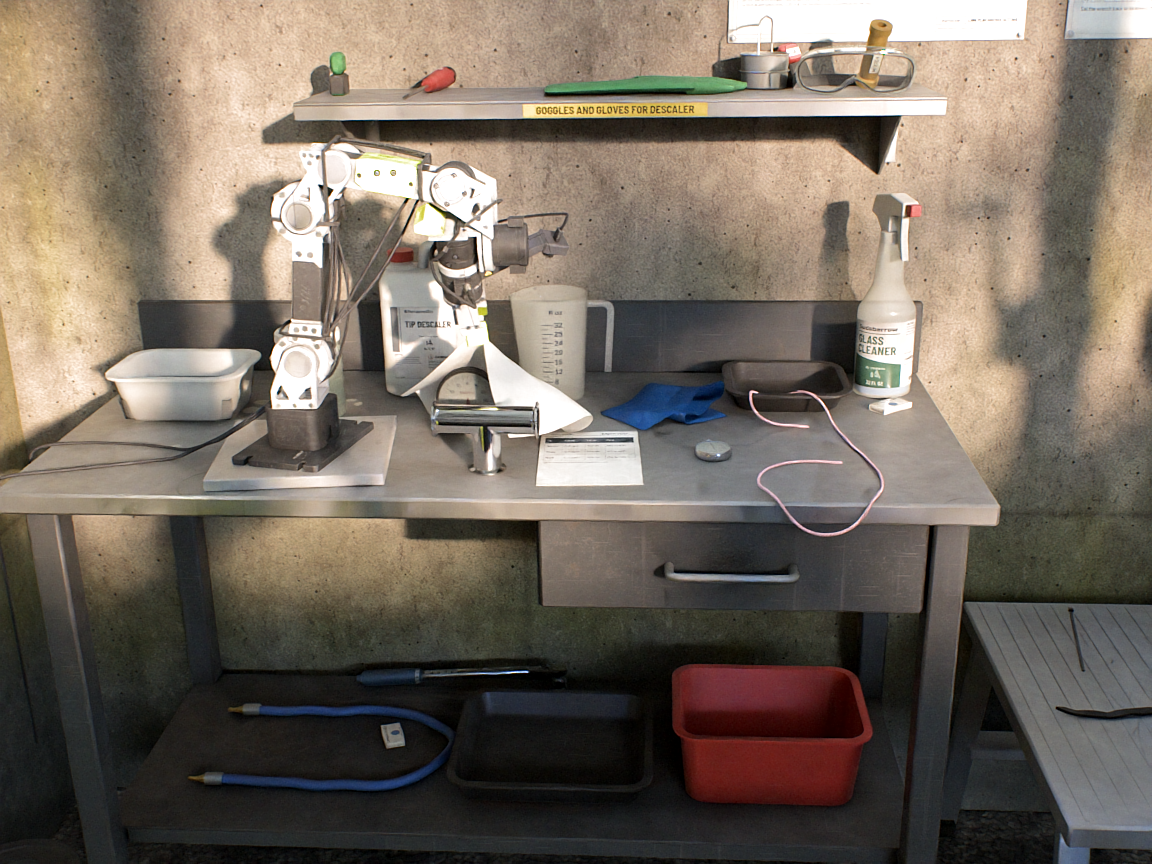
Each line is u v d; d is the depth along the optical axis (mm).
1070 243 2025
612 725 2155
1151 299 2048
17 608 2234
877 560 1631
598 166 2032
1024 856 2281
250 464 1691
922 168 2000
